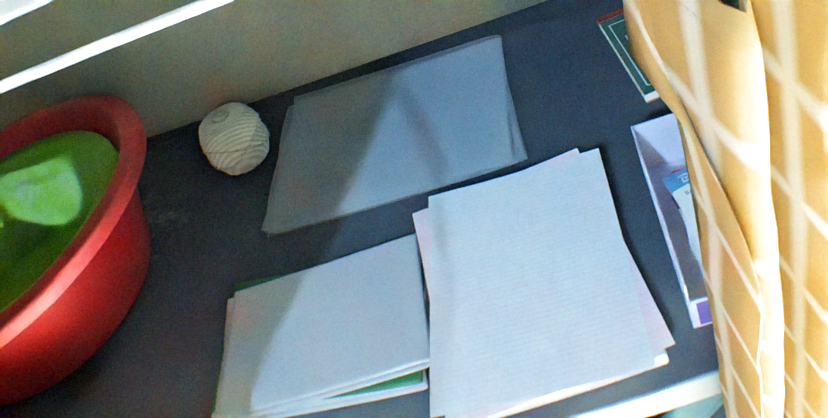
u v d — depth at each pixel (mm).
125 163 632
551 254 535
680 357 441
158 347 591
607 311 476
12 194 764
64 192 774
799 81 234
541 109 708
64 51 852
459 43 859
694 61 229
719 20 196
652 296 490
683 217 531
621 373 432
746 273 252
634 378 440
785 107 254
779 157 279
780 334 295
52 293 514
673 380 429
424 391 482
